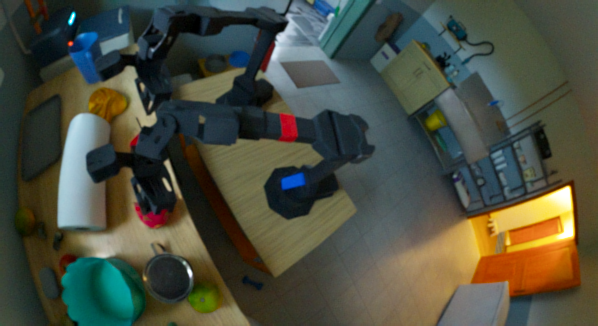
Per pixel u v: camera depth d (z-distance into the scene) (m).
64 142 0.389
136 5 0.742
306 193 0.637
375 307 1.483
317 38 2.548
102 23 0.529
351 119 0.376
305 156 0.854
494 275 1.806
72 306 0.218
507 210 2.590
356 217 1.715
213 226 1.303
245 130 0.280
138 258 0.399
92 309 0.275
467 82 1.907
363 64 2.723
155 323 0.355
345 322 1.354
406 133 2.475
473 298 1.525
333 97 2.143
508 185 1.777
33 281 0.225
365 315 1.428
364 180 1.887
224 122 0.244
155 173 0.285
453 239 2.210
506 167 1.760
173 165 0.990
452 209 2.404
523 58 0.989
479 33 1.392
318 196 0.801
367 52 2.634
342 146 0.348
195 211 1.293
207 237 1.265
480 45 1.474
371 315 1.444
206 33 0.279
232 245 1.304
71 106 0.423
